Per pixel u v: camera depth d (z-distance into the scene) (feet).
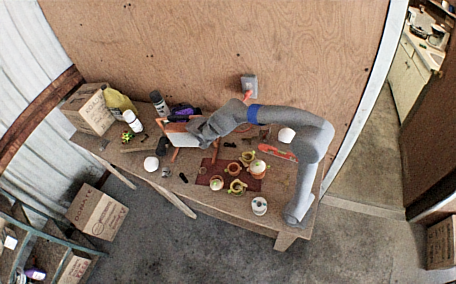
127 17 2.585
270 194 2.472
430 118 3.708
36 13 3.168
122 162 3.307
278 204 2.365
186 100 3.793
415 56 4.754
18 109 3.569
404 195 4.372
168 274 4.480
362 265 3.715
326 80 2.248
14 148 3.264
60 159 5.143
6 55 2.795
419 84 4.478
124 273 4.574
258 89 2.854
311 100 2.599
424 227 3.691
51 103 4.099
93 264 4.445
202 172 2.819
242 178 2.694
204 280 4.283
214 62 2.764
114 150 3.555
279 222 2.216
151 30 2.666
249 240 4.789
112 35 3.029
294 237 2.613
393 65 6.704
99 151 3.630
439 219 3.204
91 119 3.594
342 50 1.853
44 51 3.863
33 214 4.275
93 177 6.508
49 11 2.930
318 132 1.039
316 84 2.361
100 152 3.603
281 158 2.790
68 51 4.013
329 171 3.708
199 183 2.760
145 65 3.400
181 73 3.222
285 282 3.939
